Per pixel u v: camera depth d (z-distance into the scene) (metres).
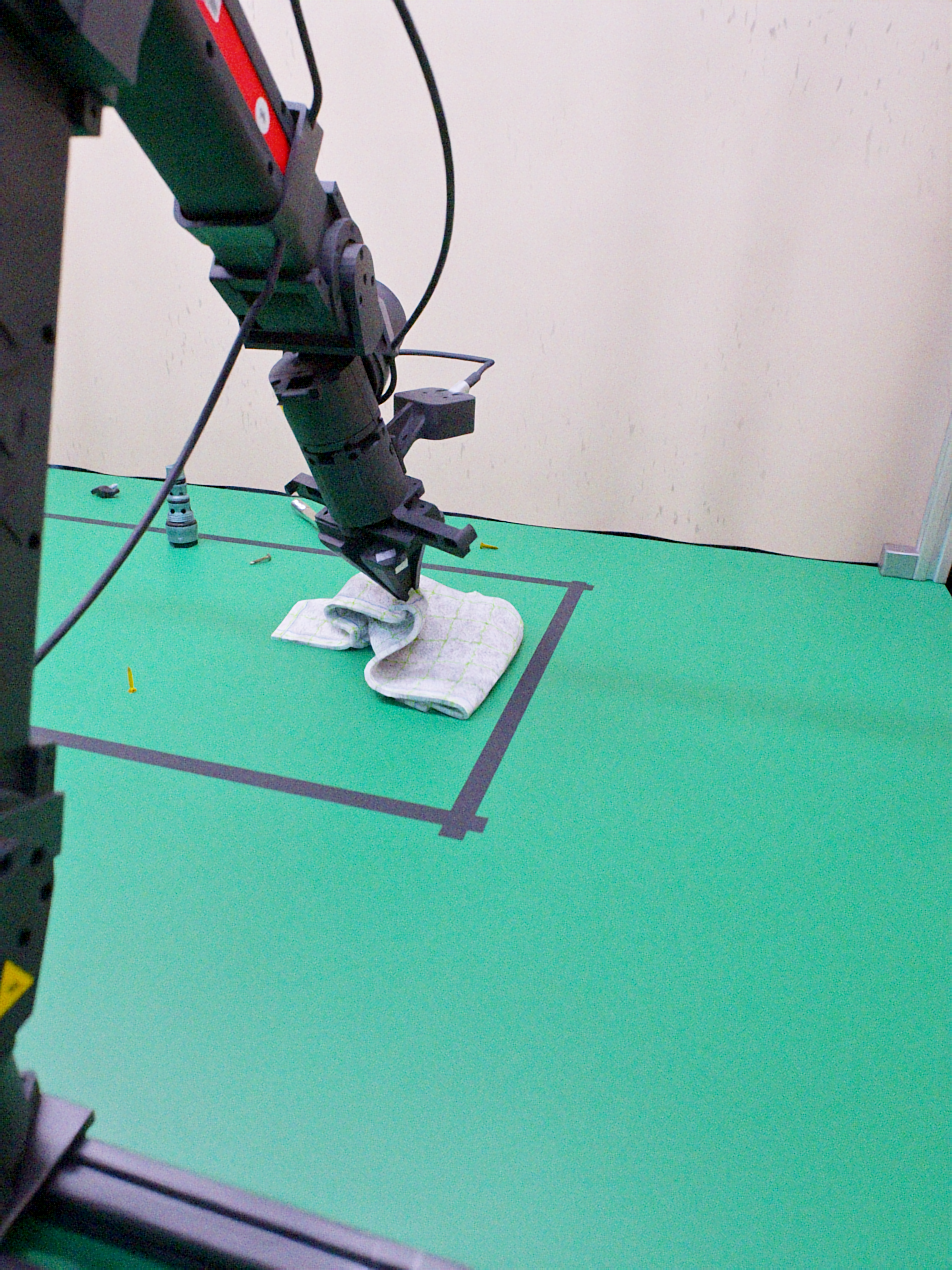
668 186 0.821
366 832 0.481
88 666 0.647
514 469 0.968
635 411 0.914
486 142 0.850
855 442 0.855
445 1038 0.361
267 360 1.013
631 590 0.815
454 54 0.826
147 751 0.547
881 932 0.423
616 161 0.815
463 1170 0.311
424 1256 0.266
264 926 0.415
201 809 0.495
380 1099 0.335
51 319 0.251
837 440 0.859
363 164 0.884
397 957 0.400
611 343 0.885
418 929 0.416
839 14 0.732
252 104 0.355
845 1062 0.356
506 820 0.495
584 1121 0.329
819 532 0.899
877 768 0.554
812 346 0.838
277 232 0.399
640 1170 0.313
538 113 0.824
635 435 0.925
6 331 0.233
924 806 0.518
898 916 0.434
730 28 0.758
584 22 0.781
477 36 0.816
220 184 0.376
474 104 0.840
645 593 0.810
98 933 0.408
